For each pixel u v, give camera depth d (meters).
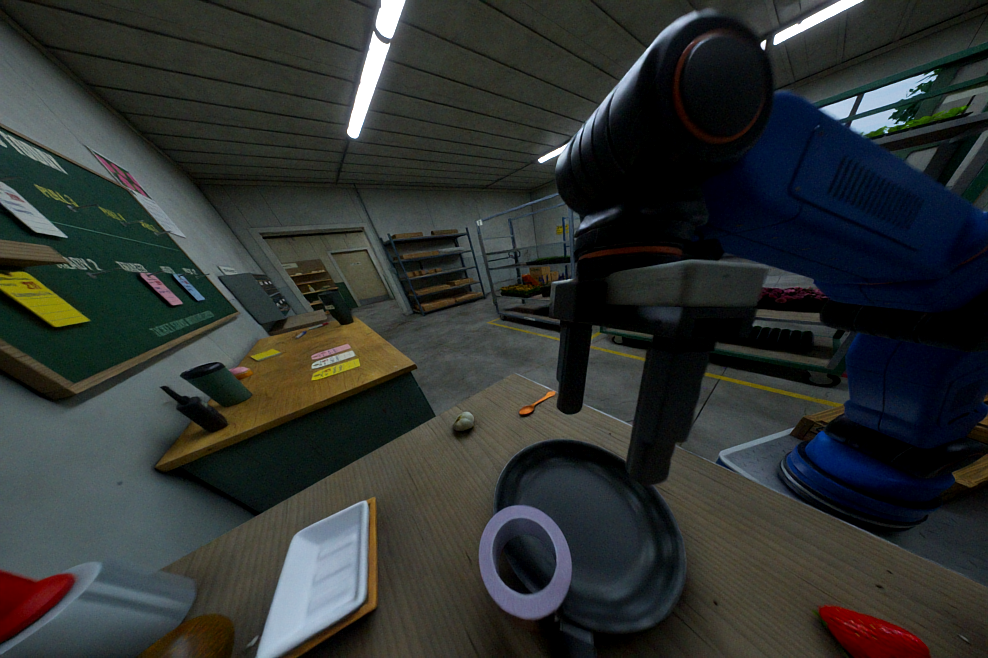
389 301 7.073
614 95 0.116
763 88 0.108
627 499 0.292
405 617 0.225
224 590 0.266
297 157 2.611
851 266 0.205
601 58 1.839
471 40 1.513
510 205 5.570
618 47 1.756
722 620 0.196
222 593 0.264
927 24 2.026
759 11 1.630
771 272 3.759
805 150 0.135
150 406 0.541
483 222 5.251
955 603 0.187
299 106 1.854
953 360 0.288
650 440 0.129
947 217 0.183
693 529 0.257
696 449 1.049
